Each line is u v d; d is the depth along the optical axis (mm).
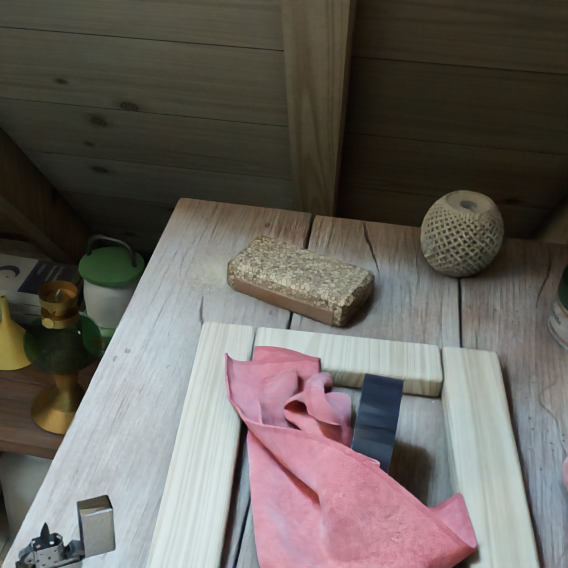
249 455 606
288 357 664
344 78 846
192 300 774
